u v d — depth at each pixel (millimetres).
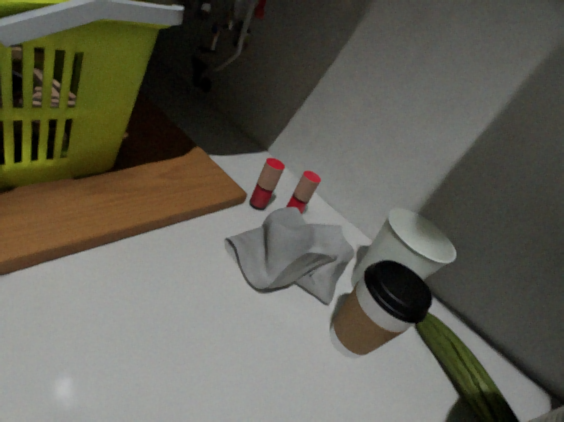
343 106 501
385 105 459
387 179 485
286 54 545
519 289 408
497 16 356
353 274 424
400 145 460
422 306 266
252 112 628
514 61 356
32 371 218
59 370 225
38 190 311
